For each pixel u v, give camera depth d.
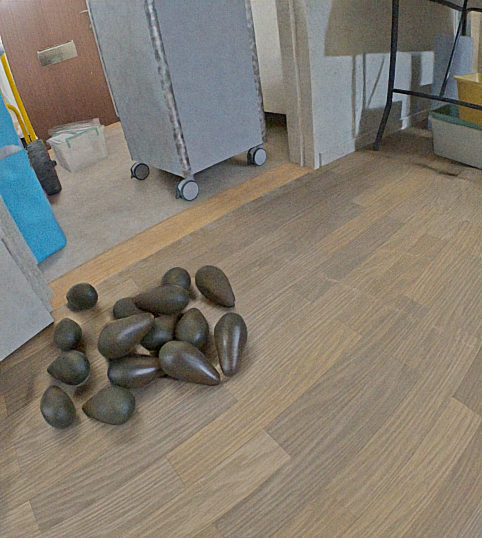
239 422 0.472
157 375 0.538
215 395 0.516
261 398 0.500
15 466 0.427
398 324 0.567
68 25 1.862
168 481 0.408
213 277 0.662
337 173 1.101
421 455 0.378
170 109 0.872
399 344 0.533
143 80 0.888
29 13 1.627
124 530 0.351
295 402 0.485
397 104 1.347
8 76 1.132
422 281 0.641
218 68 0.918
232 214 0.968
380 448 0.401
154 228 0.965
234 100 1.016
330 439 0.428
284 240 0.827
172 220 0.986
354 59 1.031
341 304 0.631
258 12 1.165
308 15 0.806
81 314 0.716
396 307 0.600
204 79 0.904
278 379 0.523
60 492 0.395
